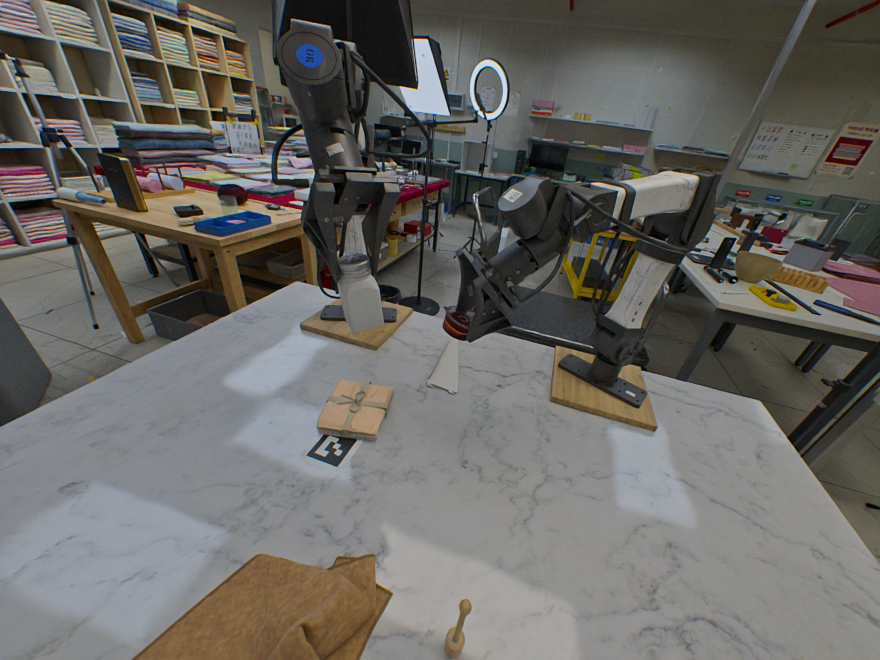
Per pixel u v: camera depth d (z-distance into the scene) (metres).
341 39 1.148
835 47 3.833
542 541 0.475
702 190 0.528
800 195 4.536
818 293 1.622
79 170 2.955
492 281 0.492
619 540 0.490
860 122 4.057
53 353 1.702
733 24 3.971
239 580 0.392
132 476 0.484
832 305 1.449
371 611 0.372
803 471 0.648
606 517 0.518
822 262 1.970
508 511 0.507
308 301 0.985
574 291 2.953
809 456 1.532
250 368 0.709
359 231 0.714
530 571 0.441
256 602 0.376
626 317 0.669
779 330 1.370
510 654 0.368
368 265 0.414
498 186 5.567
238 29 3.976
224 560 0.410
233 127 2.693
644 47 4.280
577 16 4.319
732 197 4.527
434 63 2.879
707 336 1.455
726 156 4.479
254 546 0.427
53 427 0.536
